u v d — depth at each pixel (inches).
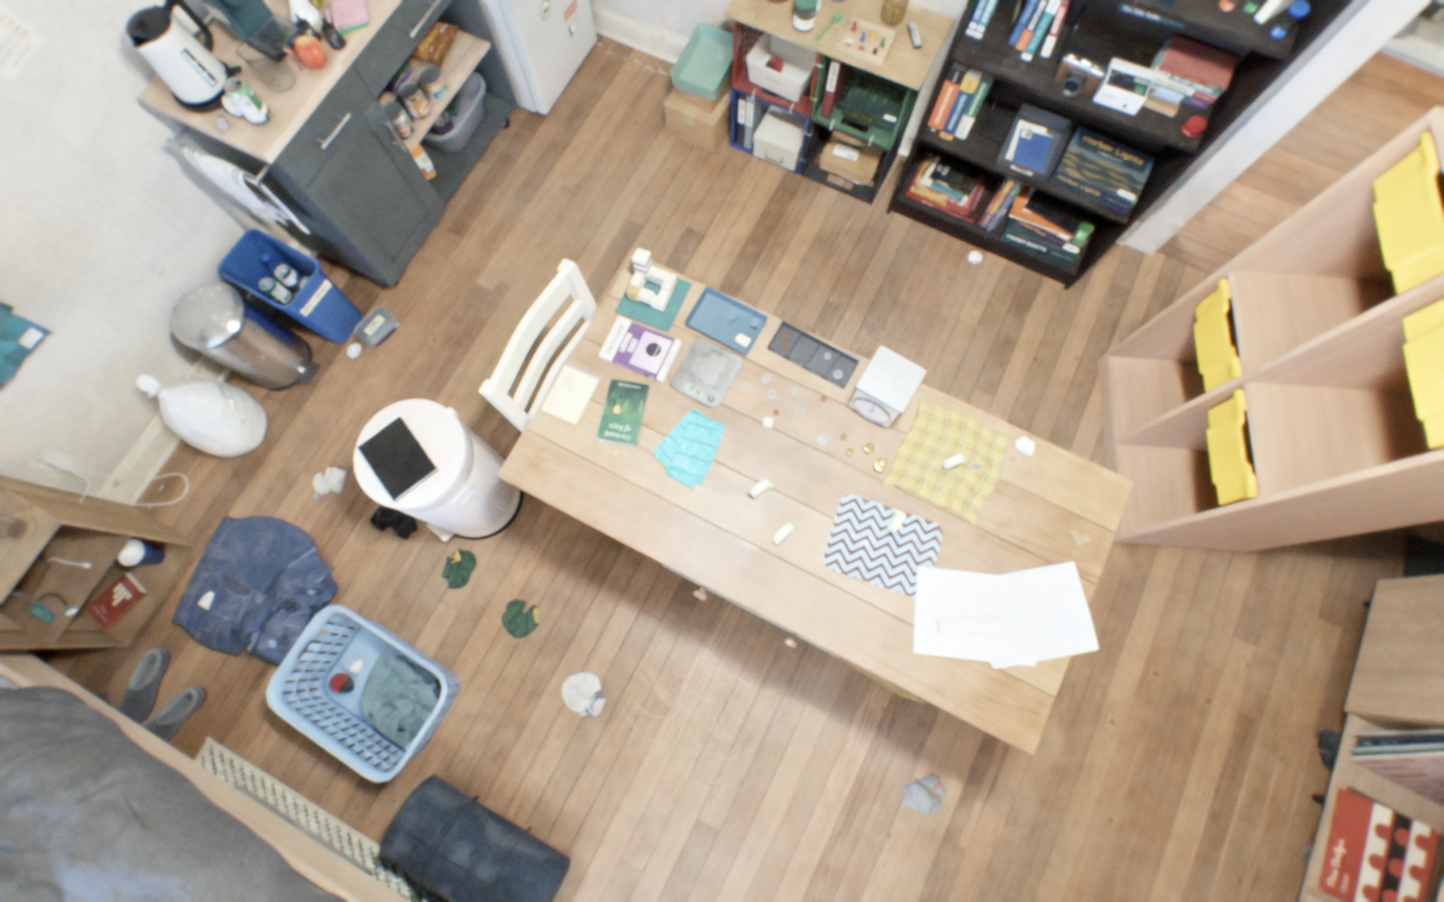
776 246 109.02
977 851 85.23
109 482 96.32
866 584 65.97
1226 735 88.00
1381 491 60.39
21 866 64.89
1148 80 75.61
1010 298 105.55
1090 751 87.96
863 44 86.22
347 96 80.58
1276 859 84.01
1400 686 79.04
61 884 64.83
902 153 112.88
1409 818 80.28
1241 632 91.38
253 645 93.33
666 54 119.09
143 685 90.73
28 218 73.73
